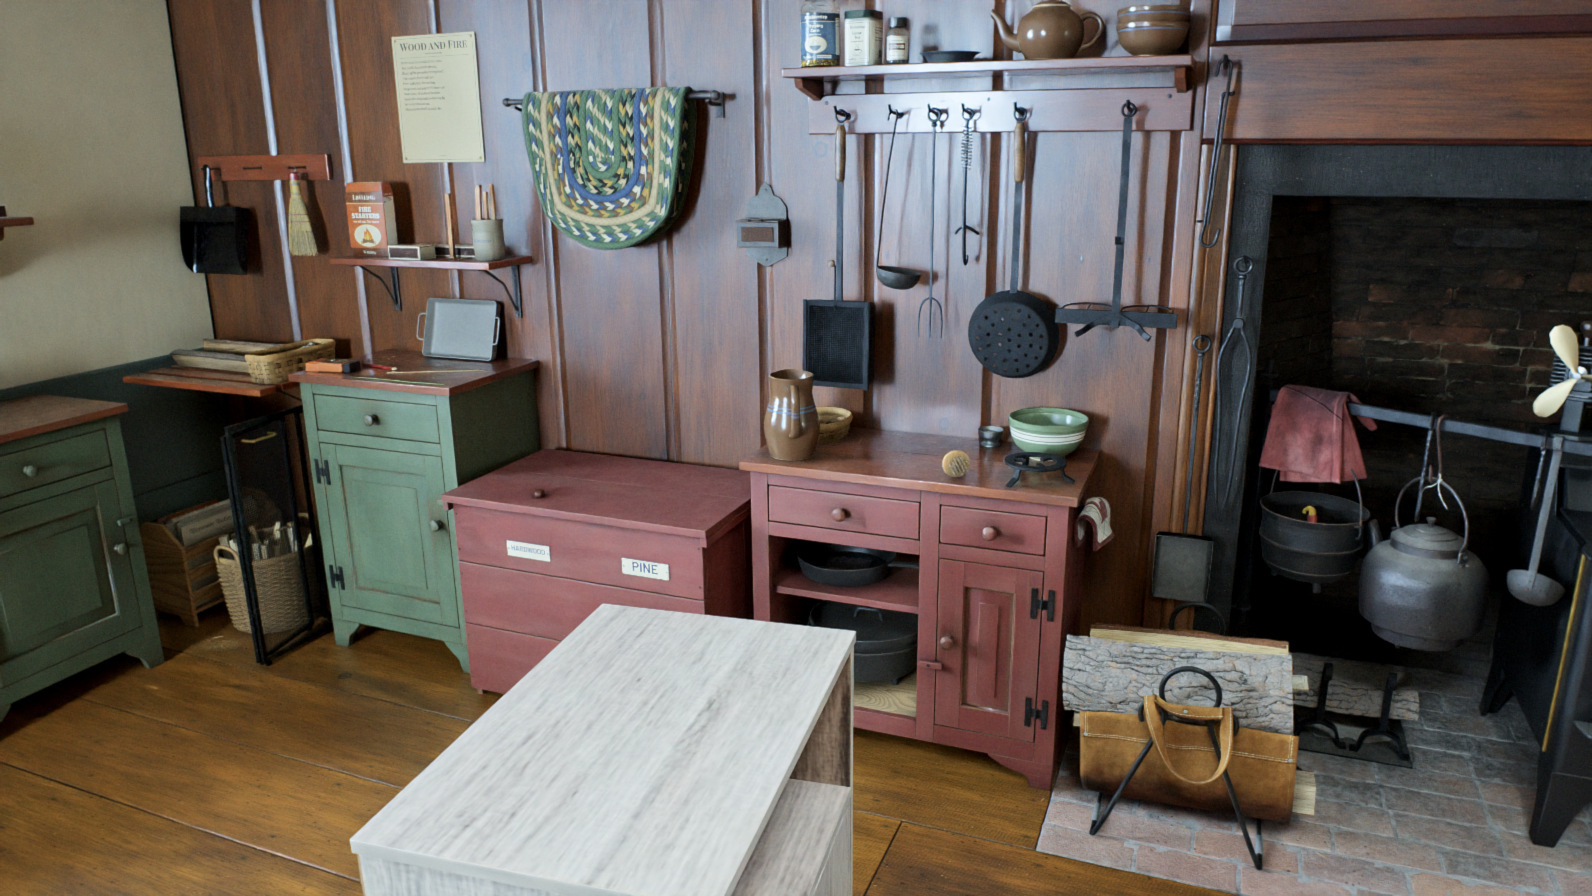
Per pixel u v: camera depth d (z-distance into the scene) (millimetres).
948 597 2484
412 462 2986
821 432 2698
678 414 3083
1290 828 2357
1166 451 2565
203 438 3709
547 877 1043
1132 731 2268
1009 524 2383
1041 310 2537
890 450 2657
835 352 2788
